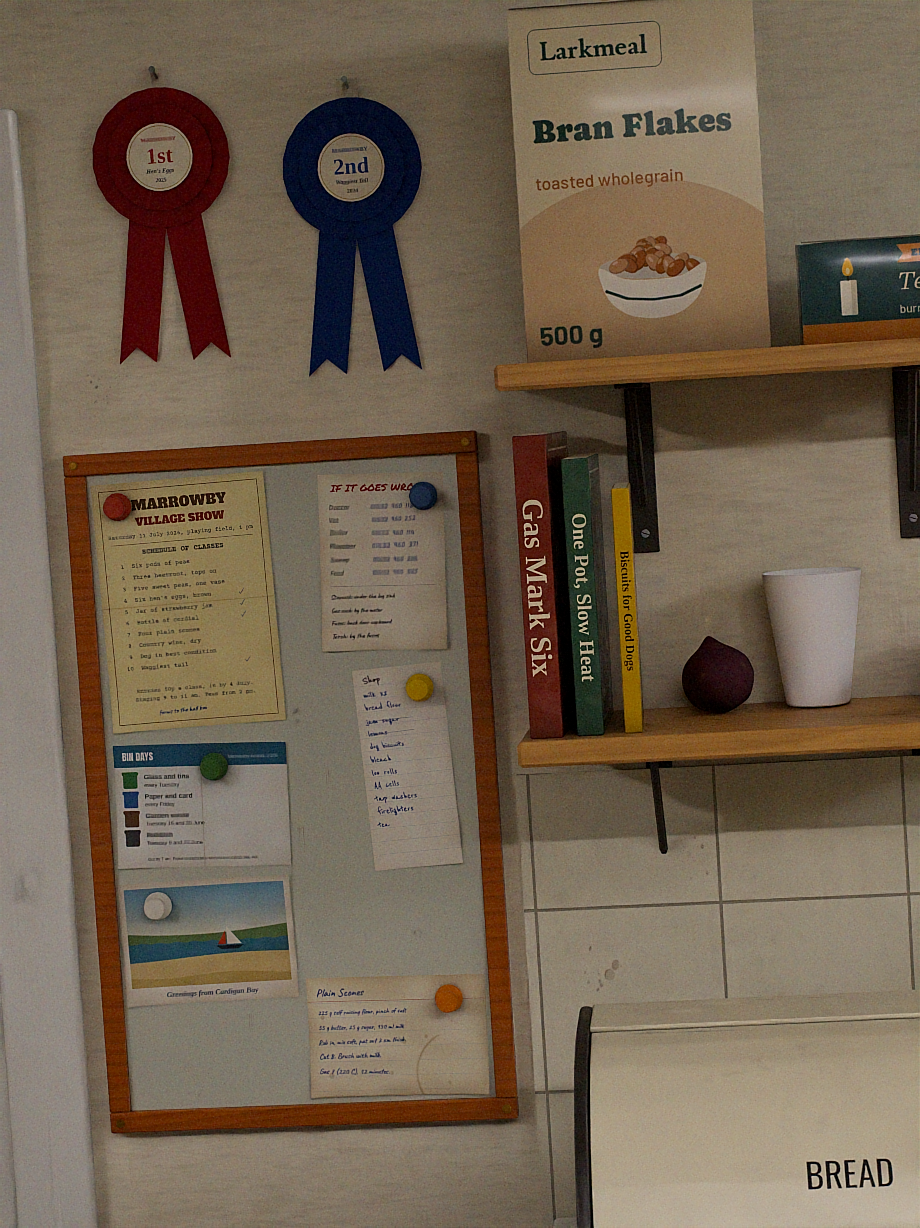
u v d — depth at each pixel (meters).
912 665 2.394
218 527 2.433
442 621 2.418
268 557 2.430
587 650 2.238
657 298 2.257
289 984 2.456
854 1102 2.039
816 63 2.363
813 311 2.237
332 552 2.425
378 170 2.396
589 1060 2.122
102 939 2.465
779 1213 1.997
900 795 2.395
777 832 2.408
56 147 2.434
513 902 2.442
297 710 2.439
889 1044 2.089
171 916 2.463
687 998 2.426
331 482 2.419
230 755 2.447
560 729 2.241
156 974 2.468
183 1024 2.470
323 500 2.421
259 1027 2.463
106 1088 2.491
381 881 2.443
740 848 2.412
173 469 2.428
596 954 2.431
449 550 2.416
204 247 2.421
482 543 2.408
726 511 2.398
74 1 2.423
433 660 2.424
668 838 2.417
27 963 2.469
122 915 2.467
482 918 2.437
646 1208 2.007
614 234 2.255
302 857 2.448
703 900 2.418
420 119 2.400
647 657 2.414
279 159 2.414
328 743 2.438
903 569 2.388
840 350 2.181
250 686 2.440
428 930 2.442
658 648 2.413
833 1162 2.007
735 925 2.417
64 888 2.461
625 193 2.252
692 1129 2.035
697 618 2.407
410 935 2.444
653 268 2.255
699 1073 2.076
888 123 2.361
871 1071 2.061
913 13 2.352
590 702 2.241
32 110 2.434
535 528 2.232
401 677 2.427
